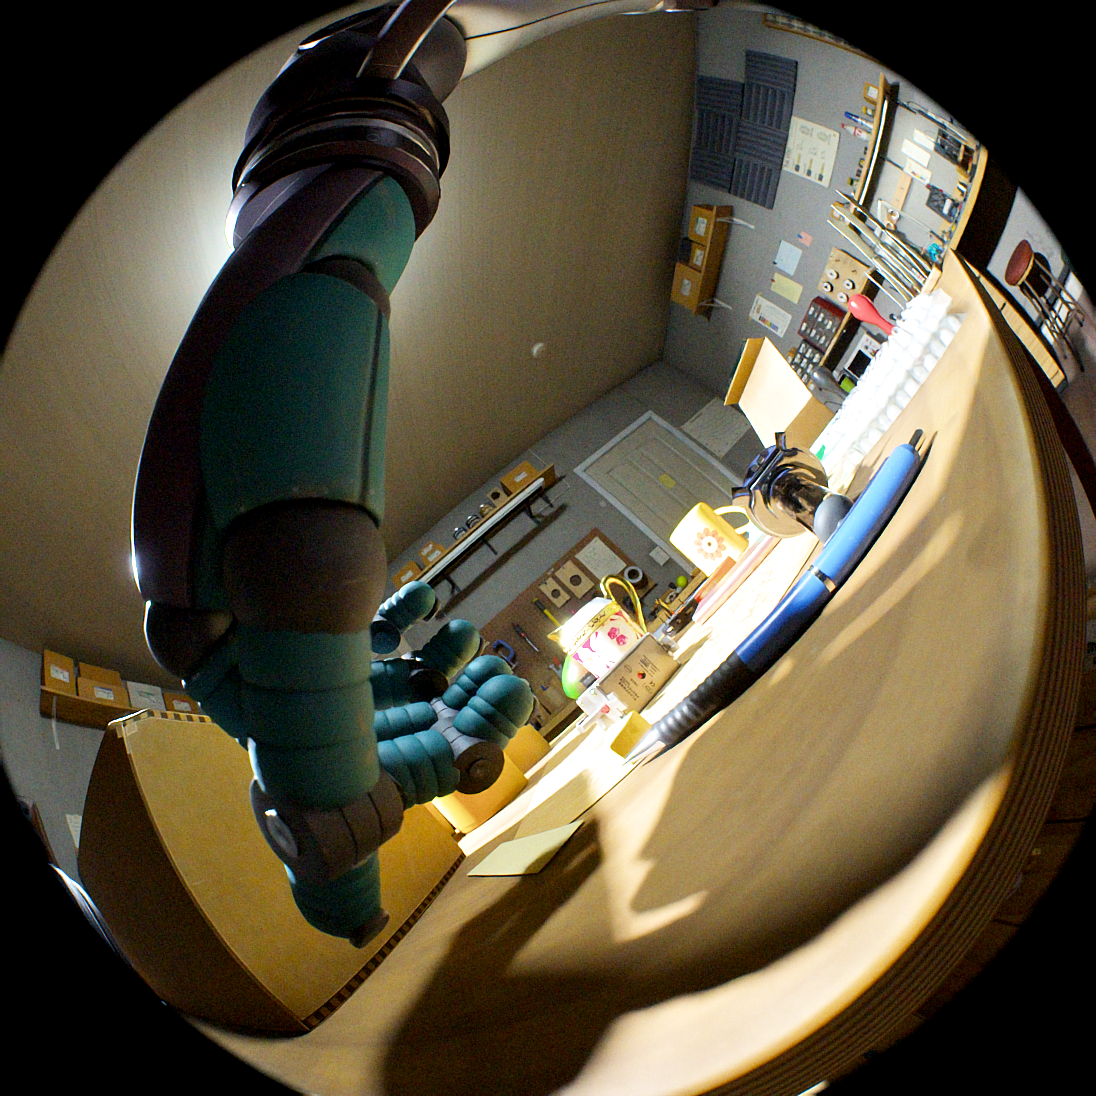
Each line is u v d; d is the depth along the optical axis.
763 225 1.371
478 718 0.074
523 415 2.428
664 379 2.978
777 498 0.129
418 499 2.277
